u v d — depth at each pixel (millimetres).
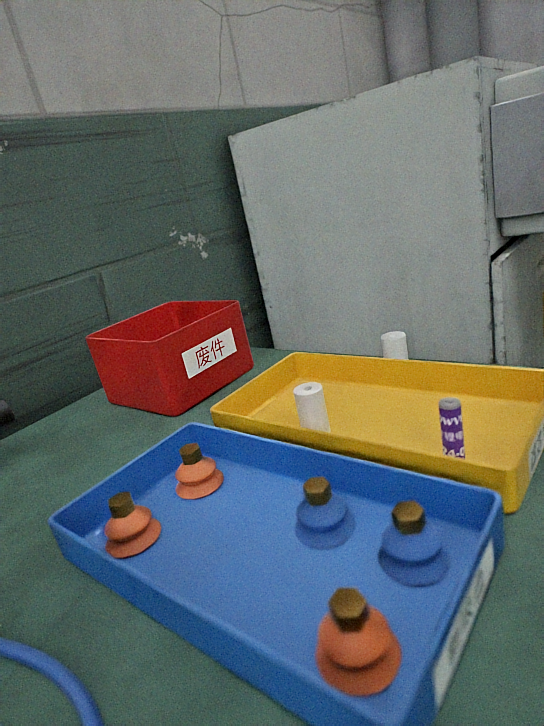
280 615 254
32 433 564
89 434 527
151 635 263
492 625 227
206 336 540
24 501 423
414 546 252
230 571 290
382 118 648
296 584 271
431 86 597
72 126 639
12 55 577
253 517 333
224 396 547
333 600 214
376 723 168
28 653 259
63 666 249
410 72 1267
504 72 641
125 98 696
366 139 673
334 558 283
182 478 367
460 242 650
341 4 1105
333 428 423
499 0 1095
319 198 756
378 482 310
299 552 293
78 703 227
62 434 543
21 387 610
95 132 664
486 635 223
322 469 338
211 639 229
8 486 455
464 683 206
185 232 797
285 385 523
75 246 653
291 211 797
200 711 218
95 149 666
